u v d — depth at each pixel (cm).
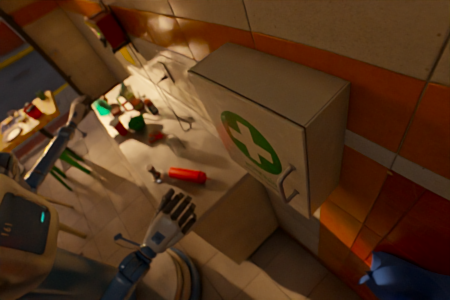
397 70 27.8
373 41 27.6
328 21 30.5
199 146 116.4
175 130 128.8
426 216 41.5
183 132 125.9
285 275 150.8
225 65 47.0
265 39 43.3
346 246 88.2
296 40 37.7
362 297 127.8
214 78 45.3
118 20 111.1
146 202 220.9
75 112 144.0
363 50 29.6
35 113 234.4
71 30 294.1
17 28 255.2
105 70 349.1
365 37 28.1
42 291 89.9
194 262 169.5
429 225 42.6
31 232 72.7
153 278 146.1
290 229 146.4
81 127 341.6
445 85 24.8
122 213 221.0
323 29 32.1
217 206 97.6
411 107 29.6
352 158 48.1
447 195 34.6
